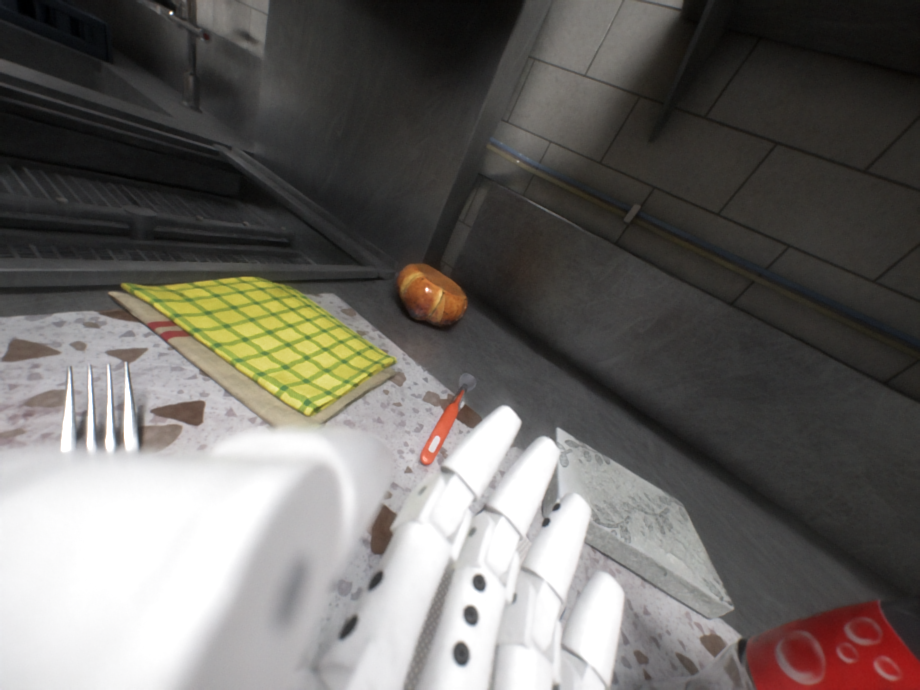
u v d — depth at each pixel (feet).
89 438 0.490
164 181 2.184
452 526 0.242
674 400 1.656
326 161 2.214
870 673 0.316
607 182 1.655
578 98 1.640
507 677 0.217
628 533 0.762
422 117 1.762
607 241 1.657
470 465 0.268
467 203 2.087
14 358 0.558
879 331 1.290
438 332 1.417
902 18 0.974
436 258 2.105
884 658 0.314
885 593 1.282
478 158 1.804
